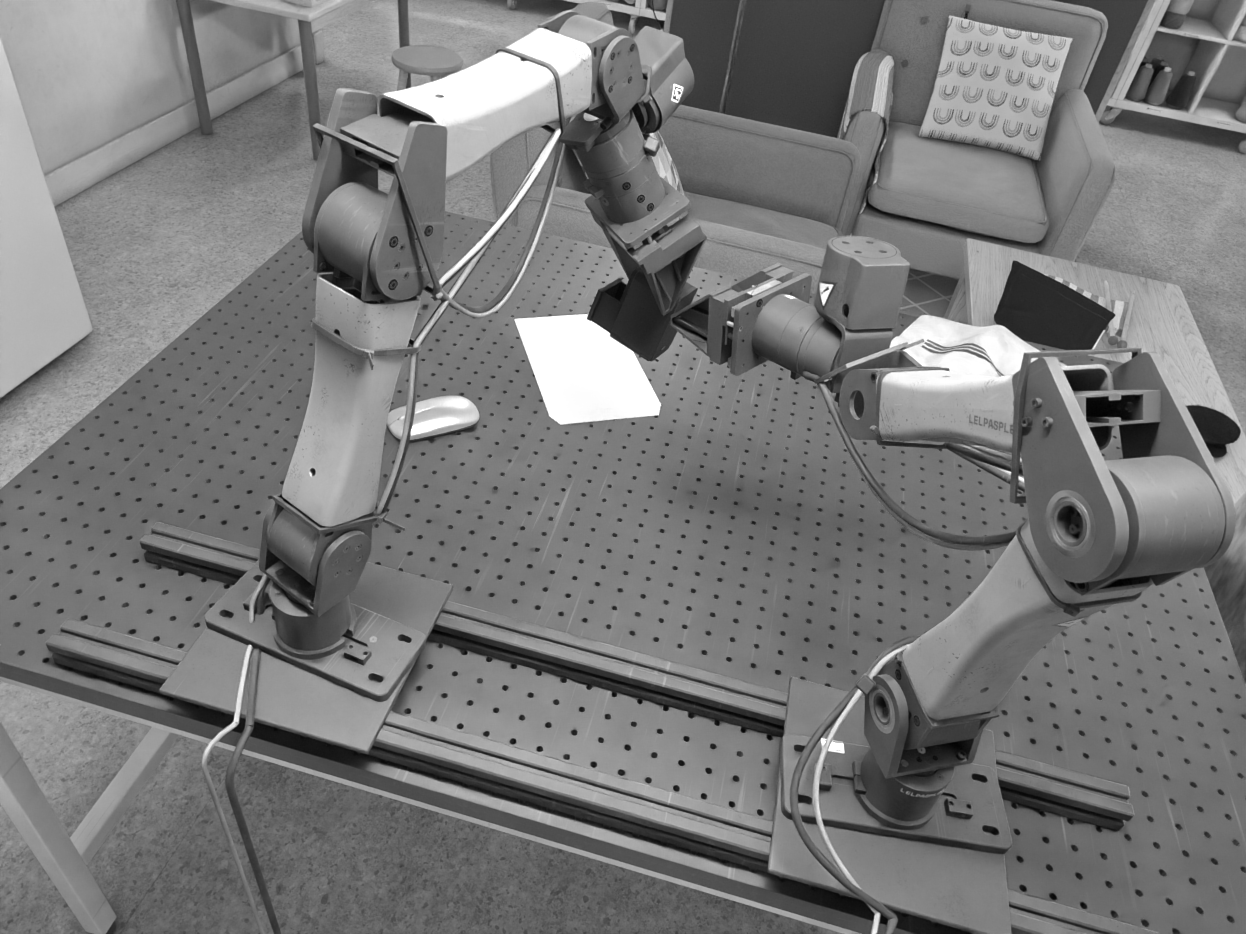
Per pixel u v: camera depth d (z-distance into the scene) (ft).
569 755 2.630
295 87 12.536
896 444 2.285
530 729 2.676
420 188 2.002
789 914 2.528
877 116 8.519
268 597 2.732
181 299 8.378
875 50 10.102
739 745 2.717
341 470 2.292
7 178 6.424
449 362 4.005
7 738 3.289
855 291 2.373
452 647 2.864
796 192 8.025
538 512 3.363
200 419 3.534
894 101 10.324
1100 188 8.294
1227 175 14.235
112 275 8.543
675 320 2.989
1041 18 9.580
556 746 2.644
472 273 4.602
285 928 4.442
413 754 2.485
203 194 9.934
